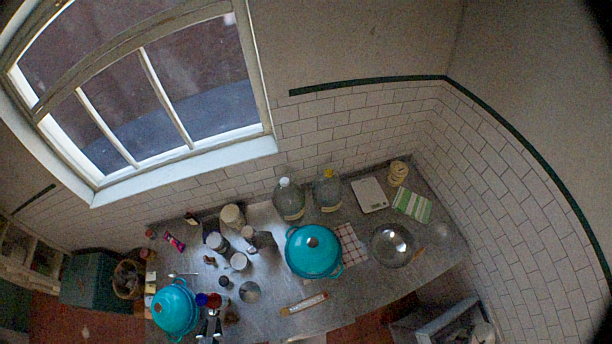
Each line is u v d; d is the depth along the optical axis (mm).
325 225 952
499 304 489
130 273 985
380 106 766
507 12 249
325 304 709
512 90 378
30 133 342
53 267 782
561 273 202
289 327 658
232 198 1006
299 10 419
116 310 873
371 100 730
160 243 949
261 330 654
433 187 1000
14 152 284
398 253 797
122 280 864
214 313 681
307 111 706
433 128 890
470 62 518
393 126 887
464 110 645
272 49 497
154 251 913
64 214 681
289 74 575
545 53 191
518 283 405
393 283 720
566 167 220
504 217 519
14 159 299
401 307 1272
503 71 385
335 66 586
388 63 607
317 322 662
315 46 517
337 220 961
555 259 244
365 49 551
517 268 426
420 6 427
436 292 1039
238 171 861
